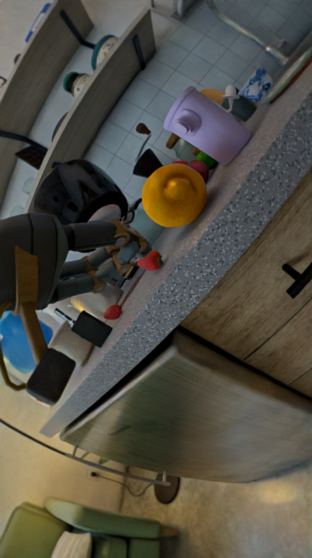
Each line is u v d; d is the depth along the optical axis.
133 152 0.637
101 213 0.362
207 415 0.266
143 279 0.311
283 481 0.441
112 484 1.068
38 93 0.510
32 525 0.491
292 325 0.230
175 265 0.176
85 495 0.905
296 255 0.192
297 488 0.384
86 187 0.331
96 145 0.634
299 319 0.225
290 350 0.248
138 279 0.369
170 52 0.464
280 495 0.407
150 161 0.495
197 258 0.165
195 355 0.221
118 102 0.569
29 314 0.096
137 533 0.462
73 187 0.326
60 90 0.550
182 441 0.319
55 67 0.472
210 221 0.156
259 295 0.217
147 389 0.246
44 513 0.583
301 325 0.229
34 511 0.564
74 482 0.952
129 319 0.218
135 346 0.213
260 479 0.514
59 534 0.500
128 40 0.341
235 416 0.265
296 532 0.275
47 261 0.102
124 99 0.556
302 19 0.321
